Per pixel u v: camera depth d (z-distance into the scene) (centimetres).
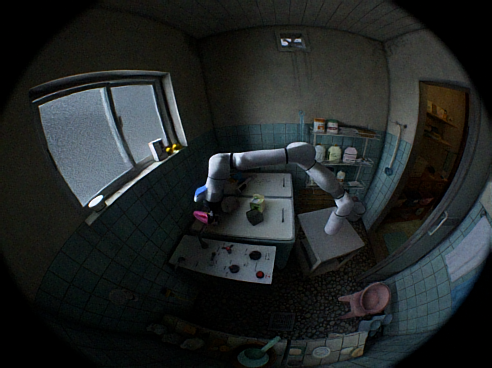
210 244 76.7
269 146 133.2
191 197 101.3
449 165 61.7
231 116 121.2
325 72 77.3
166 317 50.6
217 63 88.8
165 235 73.1
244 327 66.9
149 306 45.8
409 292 31.0
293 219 91.6
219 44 75.1
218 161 46.8
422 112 40.3
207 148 121.9
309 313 69.9
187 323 49.1
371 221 121.0
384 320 30.4
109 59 23.1
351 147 106.1
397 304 33.9
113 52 22.2
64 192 26.1
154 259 61.5
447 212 20.6
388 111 78.3
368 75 64.6
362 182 124.9
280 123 117.1
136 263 49.4
